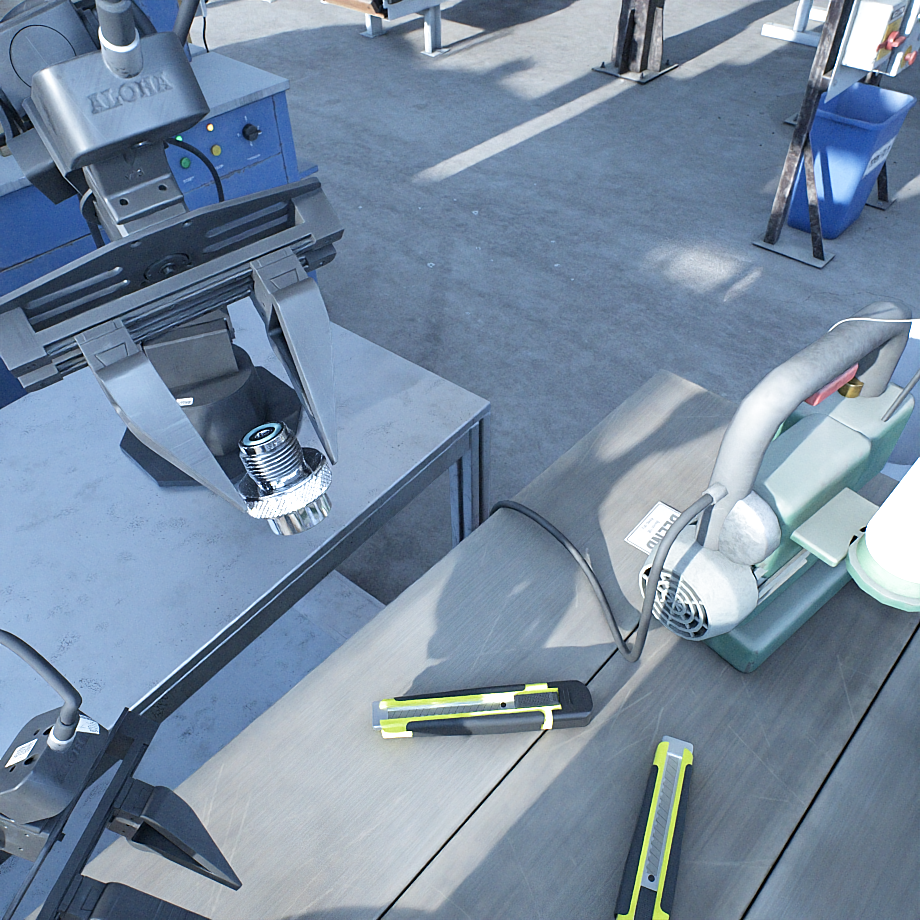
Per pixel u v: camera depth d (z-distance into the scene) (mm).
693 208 2958
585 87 3818
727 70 3933
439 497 1961
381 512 895
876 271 2630
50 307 324
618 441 850
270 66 4117
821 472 553
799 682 647
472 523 1102
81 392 1012
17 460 926
